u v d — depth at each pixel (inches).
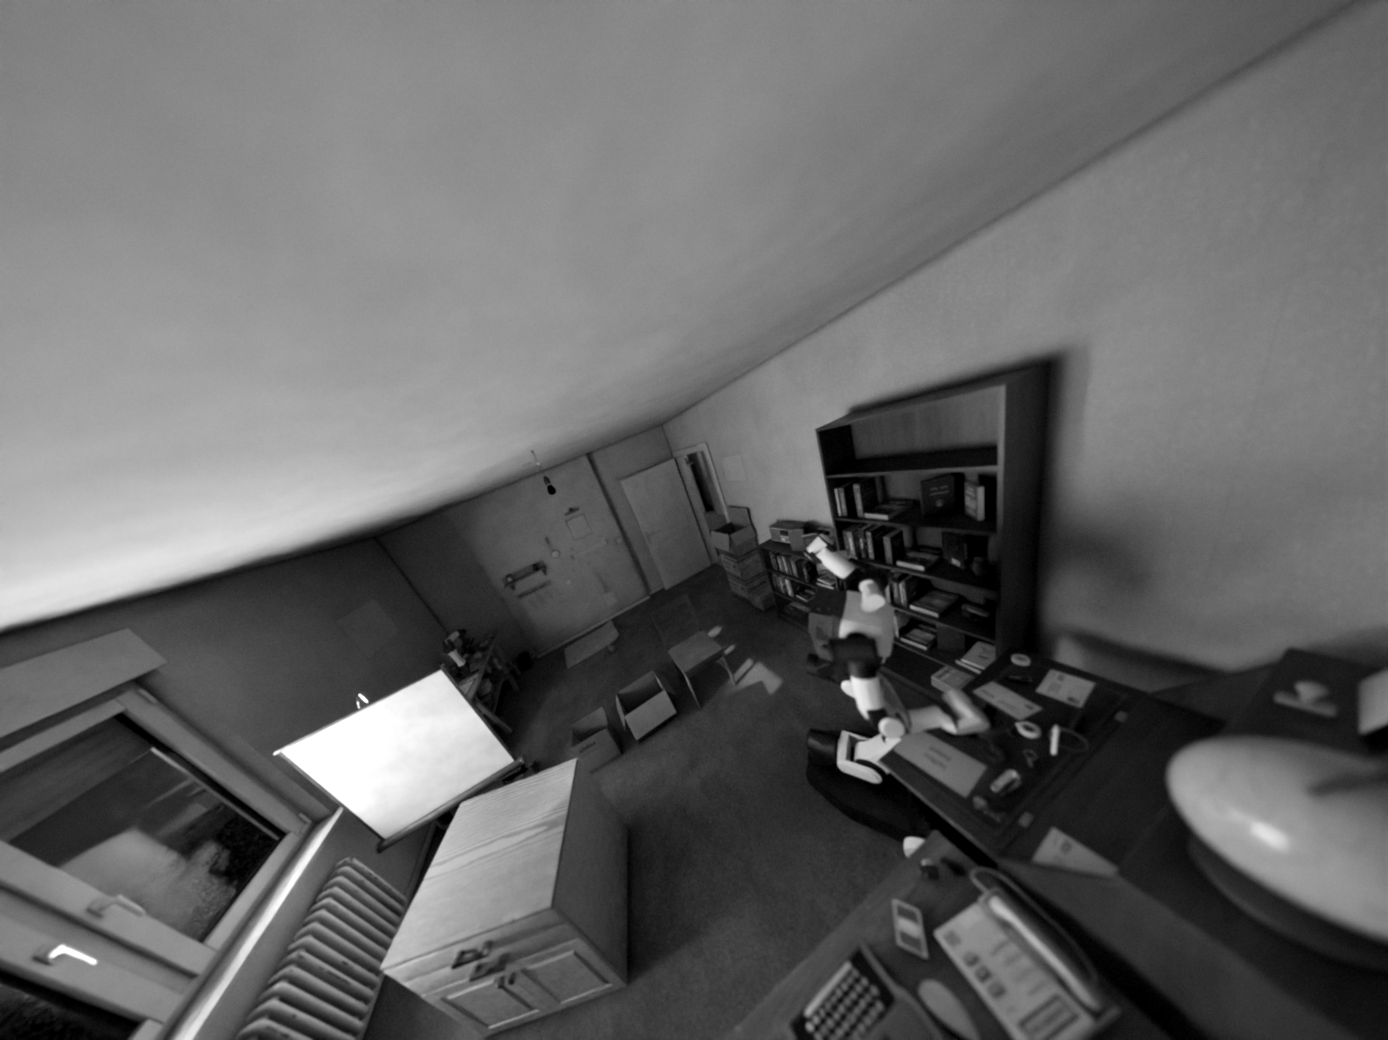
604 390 50.11
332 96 8.15
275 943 57.62
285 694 78.75
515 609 170.06
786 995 32.79
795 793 72.50
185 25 6.41
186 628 66.90
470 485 100.87
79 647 52.57
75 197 8.07
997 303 47.93
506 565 163.75
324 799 75.87
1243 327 33.43
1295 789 18.17
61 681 49.42
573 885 52.20
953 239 46.00
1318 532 34.71
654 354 41.94
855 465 75.90
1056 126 25.27
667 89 11.18
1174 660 48.24
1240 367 34.47
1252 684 35.44
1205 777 20.88
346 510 60.52
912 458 65.11
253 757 68.22
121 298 10.69
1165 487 42.08
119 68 6.58
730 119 13.28
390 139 9.46
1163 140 32.81
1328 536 34.35
